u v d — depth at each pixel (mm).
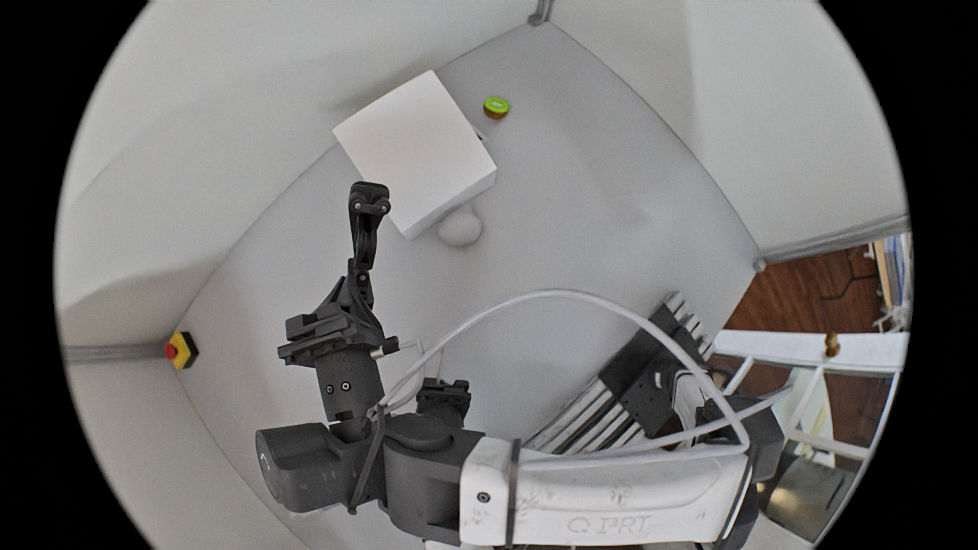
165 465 313
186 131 281
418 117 479
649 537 123
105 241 225
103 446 157
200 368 535
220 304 556
